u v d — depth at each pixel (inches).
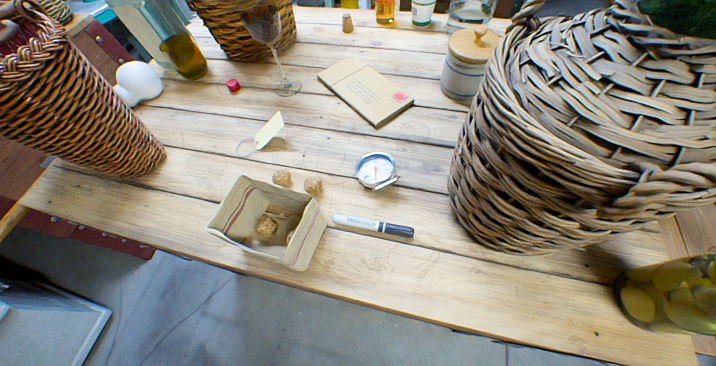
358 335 41.58
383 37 24.81
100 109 13.38
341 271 13.91
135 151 16.10
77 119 12.64
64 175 18.75
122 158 15.99
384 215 15.39
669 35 5.37
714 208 17.41
